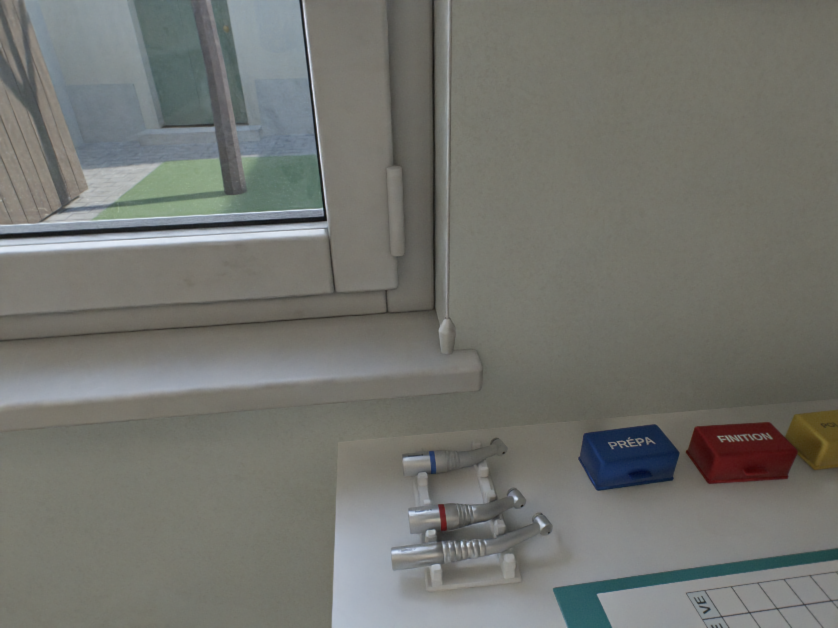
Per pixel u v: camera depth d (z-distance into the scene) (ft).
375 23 1.324
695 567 1.328
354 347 1.645
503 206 1.409
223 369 1.560
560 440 1.735
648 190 1.429
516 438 1.747
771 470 1.551
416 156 1.565
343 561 1.373
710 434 1.586
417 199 1.629
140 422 1.632
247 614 2.147
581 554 1.375
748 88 1.325
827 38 1.287
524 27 1.206
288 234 1.589
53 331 1.722
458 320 1.569
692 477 1.589
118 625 2.095
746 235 1.528
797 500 1.510
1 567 1.872
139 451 1.686
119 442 1.661
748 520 1.455
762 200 1.479
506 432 1.773
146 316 1.729
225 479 1.782
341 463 1.669
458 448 1.714
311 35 1.323
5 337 1.716
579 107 1.304
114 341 1.709
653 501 1.516
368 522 1.475
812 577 1.298
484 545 1.307
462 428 1.779
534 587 1.301
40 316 1.692
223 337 1.714
